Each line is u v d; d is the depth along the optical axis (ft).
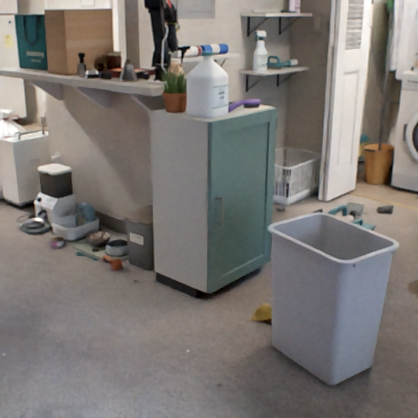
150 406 6.219
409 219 11.691
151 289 8.800
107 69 9.982
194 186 7.953
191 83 7.612
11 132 13.827
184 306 8.309
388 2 13.114
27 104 21.345
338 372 6.495
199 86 7.543
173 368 6.884
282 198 12.420
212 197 7.828
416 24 13.853
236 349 7.271
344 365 6.518
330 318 6.247
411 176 13.269
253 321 7.918
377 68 14.499
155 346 7.329
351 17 11.647
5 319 7.921
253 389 6.505
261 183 8.693
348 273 5.981
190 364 6.963
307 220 7.158
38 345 7.322
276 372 6.809
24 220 11.159
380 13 13.954
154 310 8.196
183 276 8.599
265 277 9.196
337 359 6.401
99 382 6.612
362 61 12.306
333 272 6.037
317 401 6.297
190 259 8.398
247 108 8.411
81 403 6.252
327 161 12.327
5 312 8.103
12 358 7.040
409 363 6.957
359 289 6.187
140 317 8.010
